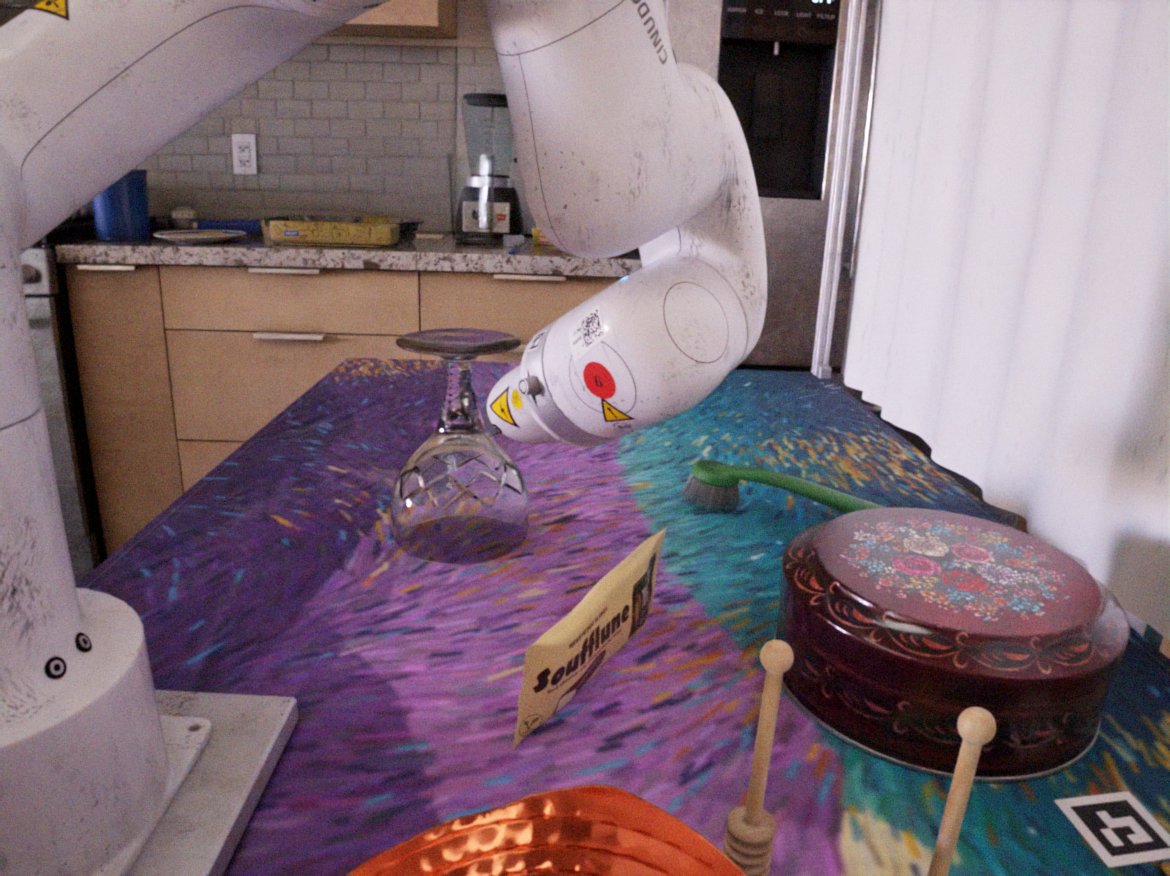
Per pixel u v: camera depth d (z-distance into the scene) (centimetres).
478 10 218.0
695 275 40.8
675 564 59.0
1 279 24.1
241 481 70.4
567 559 59.0
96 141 34.0
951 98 83.8
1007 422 70.2
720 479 67.2
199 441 187.9
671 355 38.0
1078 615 38.7
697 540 63.1
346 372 109.6
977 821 35.0
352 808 34.5
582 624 40.4
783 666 28.9
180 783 32.9
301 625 48.7
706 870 26.0
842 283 166.1
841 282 166.0
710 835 34.1
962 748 25.9
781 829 34.5
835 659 40.2
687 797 36.3
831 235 113.5
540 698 38.9
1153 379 52.4
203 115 37.4
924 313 90.3
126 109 34.2
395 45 219.1
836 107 155.8
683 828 26.6
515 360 185.1
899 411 95.2
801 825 34.7
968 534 47.8
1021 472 69.7
